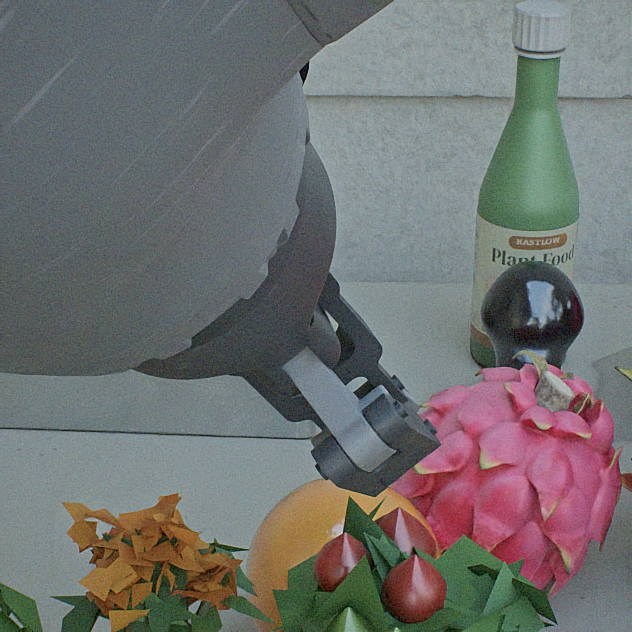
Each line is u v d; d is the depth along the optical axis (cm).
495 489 63.1
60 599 53.9
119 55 19.8
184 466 78.0
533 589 51.2
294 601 53.7
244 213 29.2
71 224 21.4
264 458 78.7
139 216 22.6
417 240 98.8
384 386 45.0
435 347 89.5
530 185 81.6
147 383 79.3
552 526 63.5
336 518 59.9
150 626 51.4
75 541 52.5
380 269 99.6
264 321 37.0
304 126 32.0
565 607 68.0
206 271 29.3
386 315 93.1
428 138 96.1
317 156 38.9
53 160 20.2
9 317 23.8
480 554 56.3
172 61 20.5
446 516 64.3
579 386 65.7
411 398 49.0
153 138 21.2
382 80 93.9
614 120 95.6
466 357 88.5
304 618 52.1
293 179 31.3
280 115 29.5
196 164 22.7
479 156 96.6
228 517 74.0
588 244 98.9
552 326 75.6
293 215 32.4
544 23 78.6
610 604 68.2
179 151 21.9
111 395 79.7
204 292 29.9
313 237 37.1
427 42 93.0
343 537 52.8
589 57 93.3
